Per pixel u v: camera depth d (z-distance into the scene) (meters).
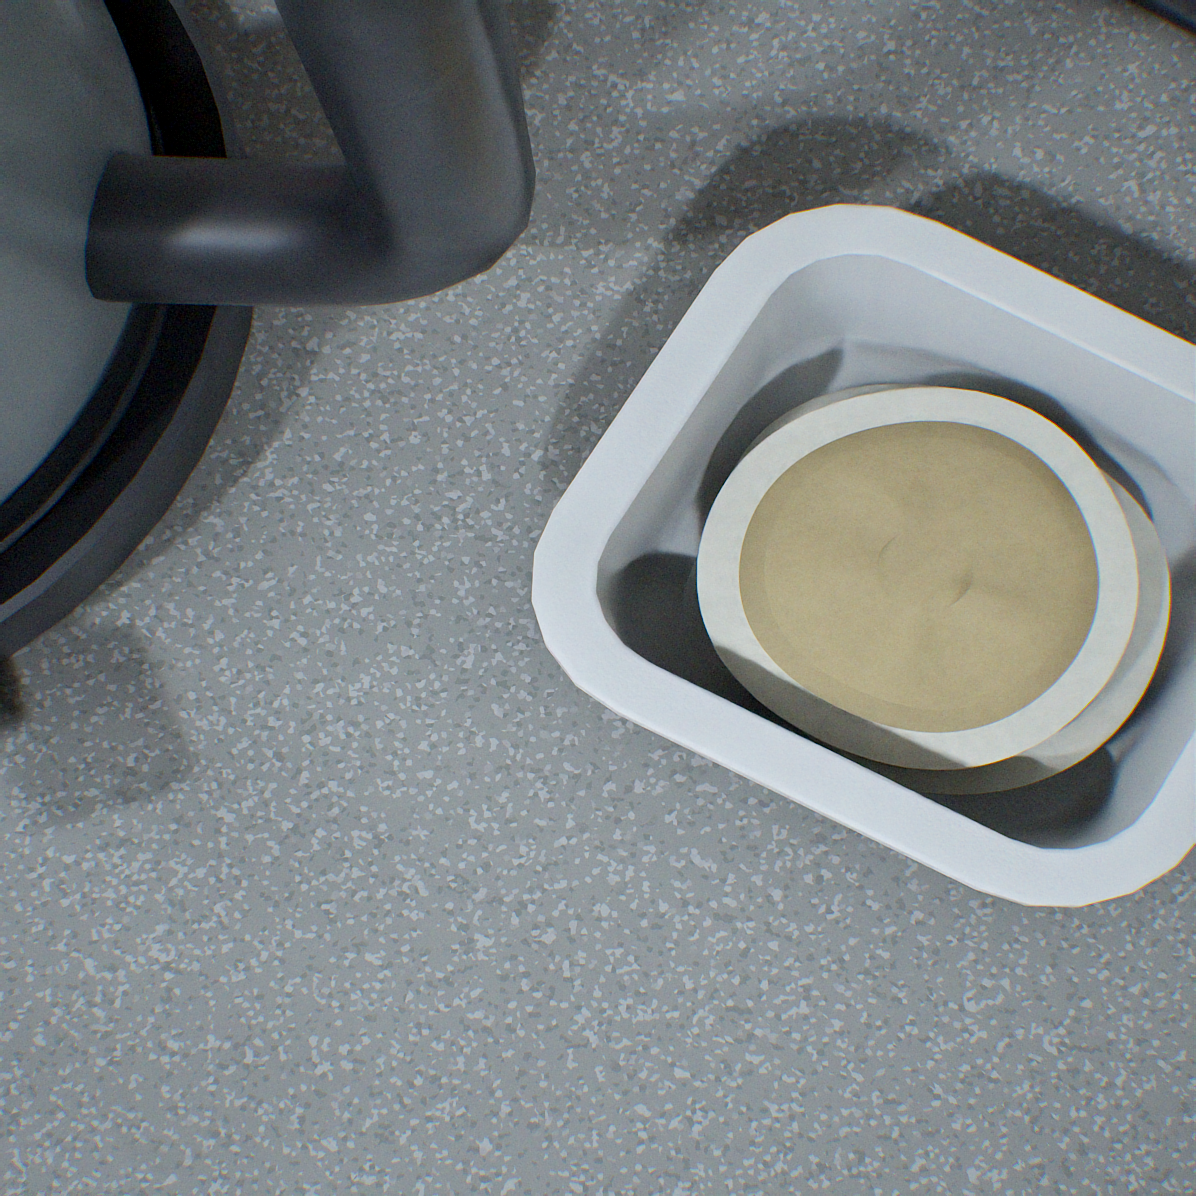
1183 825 0.360
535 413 0.414
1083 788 0.396
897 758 0.376
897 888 0.397
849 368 0.411
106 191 0.354
